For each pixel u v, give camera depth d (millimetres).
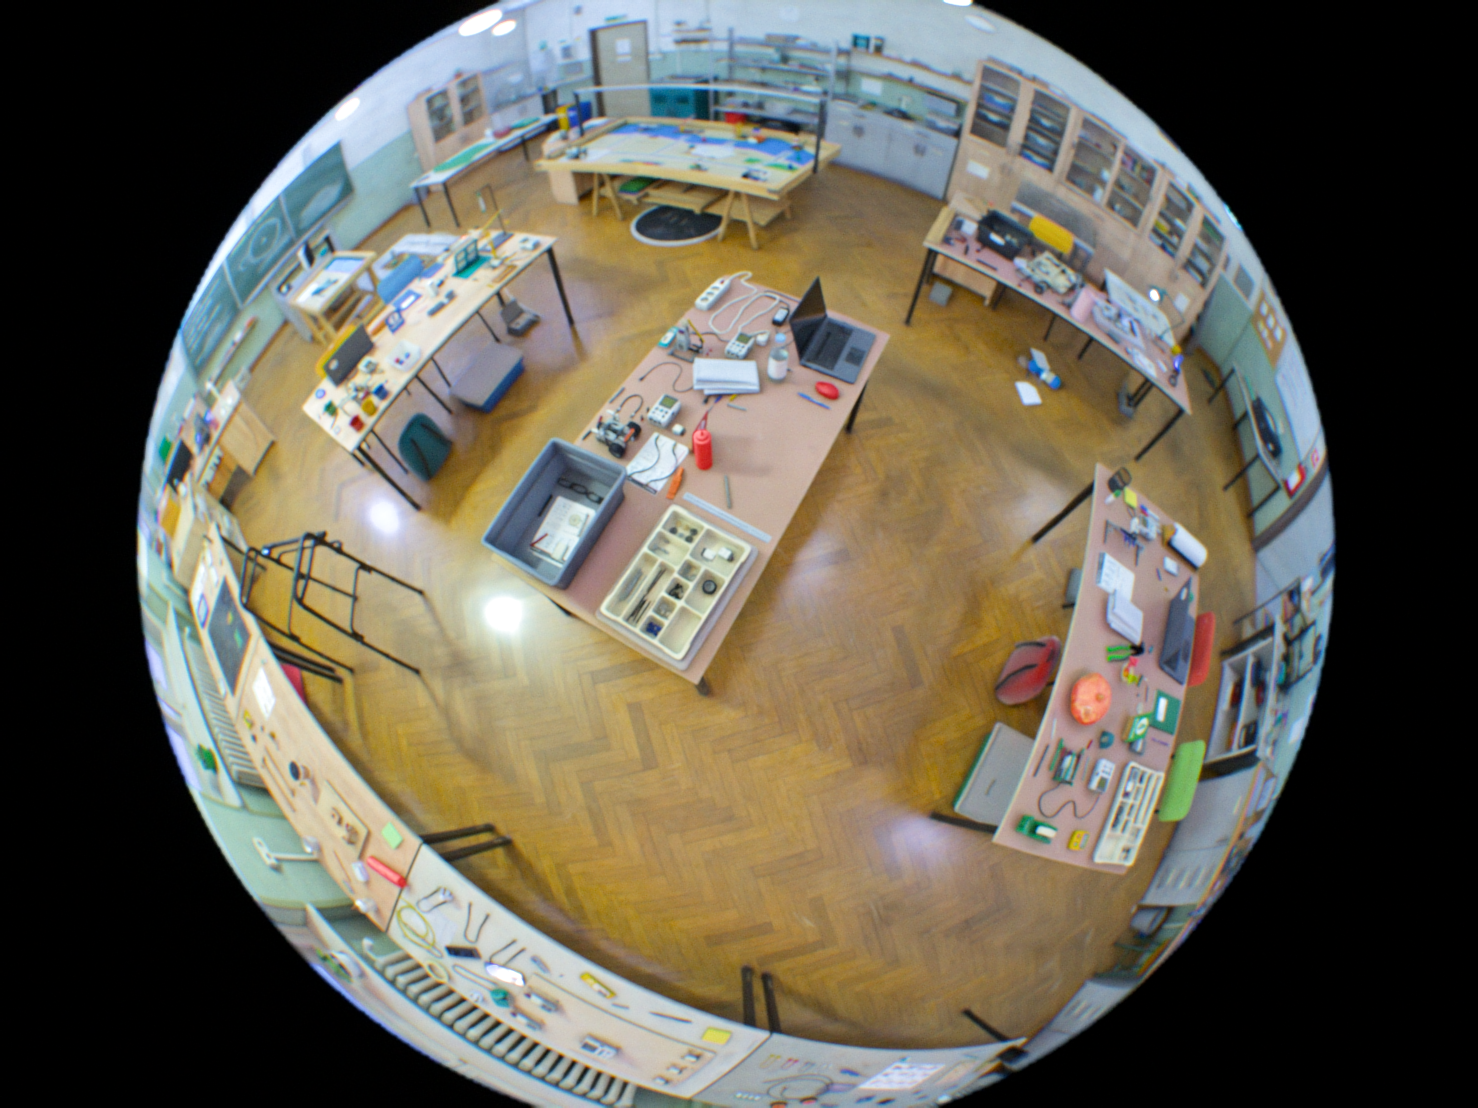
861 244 3363
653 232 3373
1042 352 2976
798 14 2412
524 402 2717
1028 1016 1216
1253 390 2256
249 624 1426
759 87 3433
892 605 2268
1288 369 1414
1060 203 2782
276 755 1209
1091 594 1530
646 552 1539
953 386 2786
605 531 1613
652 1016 977
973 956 1545
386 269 3547
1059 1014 1107
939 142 3170
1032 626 2219
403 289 2336
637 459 1715
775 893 1767
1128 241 2775
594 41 3319
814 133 3973
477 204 3919
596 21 2838
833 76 2981
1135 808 1166
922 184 3750
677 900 1749
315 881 1030
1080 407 2790
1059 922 1550
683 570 1547
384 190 3626
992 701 2083
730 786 1962
